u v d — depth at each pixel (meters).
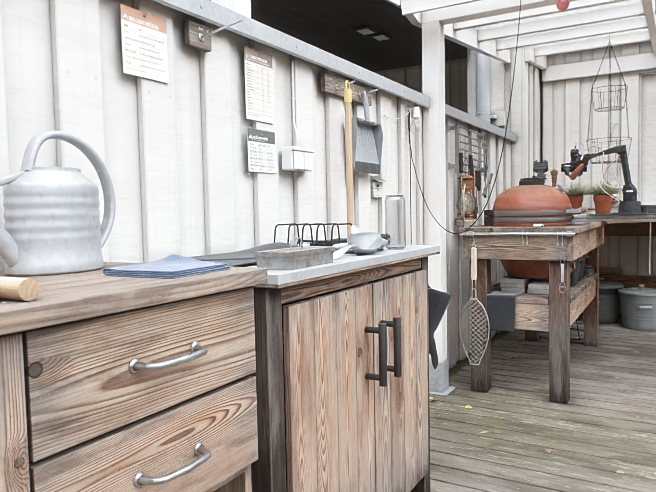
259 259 1.296
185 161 1.653
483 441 2.521
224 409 1.046
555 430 2.628
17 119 1.228
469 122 3.731
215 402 1.025
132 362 0.862
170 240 1.577
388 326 1.649
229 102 1.780
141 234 1.519
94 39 1.363
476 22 3.510
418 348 1.917
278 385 1.261
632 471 2.209
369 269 1.643
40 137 1.091
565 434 2.580
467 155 3.923
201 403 0.995
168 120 1.566
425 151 3.148
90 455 0.805
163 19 1.540
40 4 1.269
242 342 1.088
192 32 1.610
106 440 0.827
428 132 3.133
